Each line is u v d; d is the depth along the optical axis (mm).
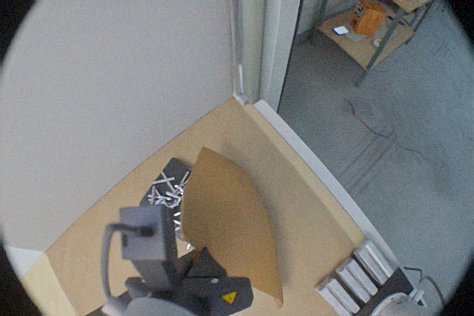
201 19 302
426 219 1234
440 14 2157
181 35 304
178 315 128
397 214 1266
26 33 124
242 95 540
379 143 1429
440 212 1238
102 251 115
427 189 1305
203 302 167
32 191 280
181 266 225
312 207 472
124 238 153
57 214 385
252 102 932
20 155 218
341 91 1563
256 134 527
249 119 539
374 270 382
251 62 686
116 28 219
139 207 160
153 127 441
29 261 386
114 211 475
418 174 1346
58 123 251
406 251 1176
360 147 1423
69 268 422
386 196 1311
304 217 466
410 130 1458
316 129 1469
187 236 255
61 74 204
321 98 1543
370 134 1452
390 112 1508
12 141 191
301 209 472
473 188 1265
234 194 376
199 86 441
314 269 429
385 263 385
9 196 231
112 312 120
